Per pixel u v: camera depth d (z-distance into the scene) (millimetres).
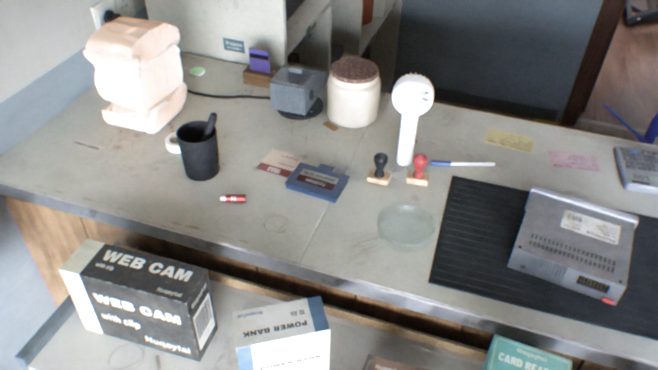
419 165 1108
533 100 3012
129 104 1192
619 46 3746
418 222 1066
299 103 1261
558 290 944
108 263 890
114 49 1120
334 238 1027
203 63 1508
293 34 1544
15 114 1197
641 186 1138
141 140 1238
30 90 1221
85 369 924
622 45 3758
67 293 1396
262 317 783
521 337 904
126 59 1119
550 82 2920
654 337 880
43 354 943
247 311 790
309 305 800
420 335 971
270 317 783
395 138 1271
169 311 864
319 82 1324
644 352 863
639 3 4305
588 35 2715
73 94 1349
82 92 1377
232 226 1044
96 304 916
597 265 923
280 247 1007
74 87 1347
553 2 2673
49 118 1293
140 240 1147
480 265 982
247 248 1003
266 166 1180
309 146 1239
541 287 949
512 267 977
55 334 973
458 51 2976
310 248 1007
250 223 1051
